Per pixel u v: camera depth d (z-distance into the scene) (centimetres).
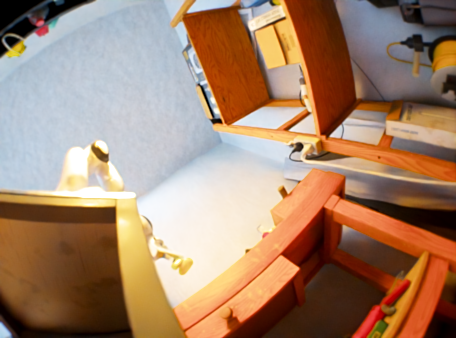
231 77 117.7
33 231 15.6
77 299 20.2
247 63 121.8
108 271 23.5
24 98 112.1
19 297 12.4
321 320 56.9
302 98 120.6
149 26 175.6
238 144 237.1
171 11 176.9
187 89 225.3
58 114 143.8
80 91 153.5
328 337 48.4
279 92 134.9
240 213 141.5
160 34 186.1
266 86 142.1
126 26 160.5
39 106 126.9
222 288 44.8
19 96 107.2
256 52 126.7
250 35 121.0
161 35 187.2
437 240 25.6
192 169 229.7
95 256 22.0
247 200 151.7
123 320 26.0
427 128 35.4
